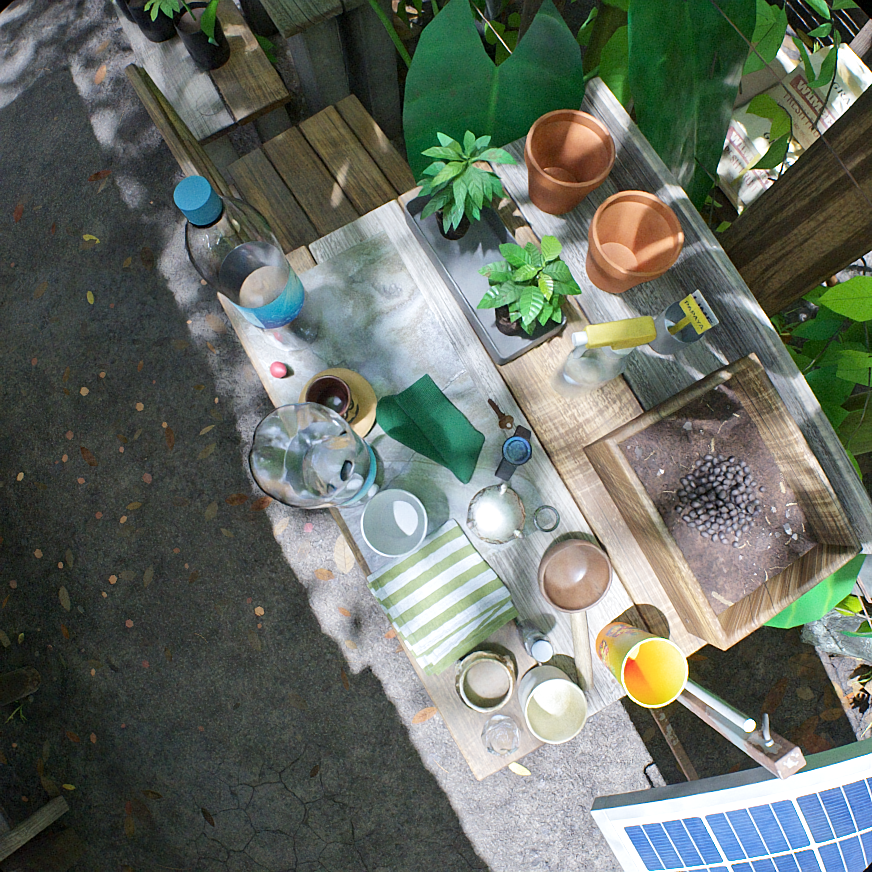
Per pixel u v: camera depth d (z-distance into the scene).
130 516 1.494
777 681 1.435
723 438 0.699
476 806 1.396
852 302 0.716
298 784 1.403
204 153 1.062
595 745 1.417
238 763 1.409
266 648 1.450
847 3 0.590
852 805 0.565
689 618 0.668
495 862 1.375
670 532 0.682
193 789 1.398
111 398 1.537
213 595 1.467
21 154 1.647
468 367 0.749
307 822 1.389
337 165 1.160
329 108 1.179
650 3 0.671
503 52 1.487
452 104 0.822
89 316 1.570
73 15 1.730
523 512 0.697
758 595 0.658
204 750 1.413
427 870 1.372
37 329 1.565
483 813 1.393
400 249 0.771
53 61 1.699
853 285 0.703
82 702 1.426
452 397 0.742
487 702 0.676
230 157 1.355
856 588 0.998
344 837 1.384
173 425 1.527
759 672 1.439
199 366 1.549
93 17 1.724
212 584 1.471
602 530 0.721
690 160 0.942
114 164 1.636
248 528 1.491
